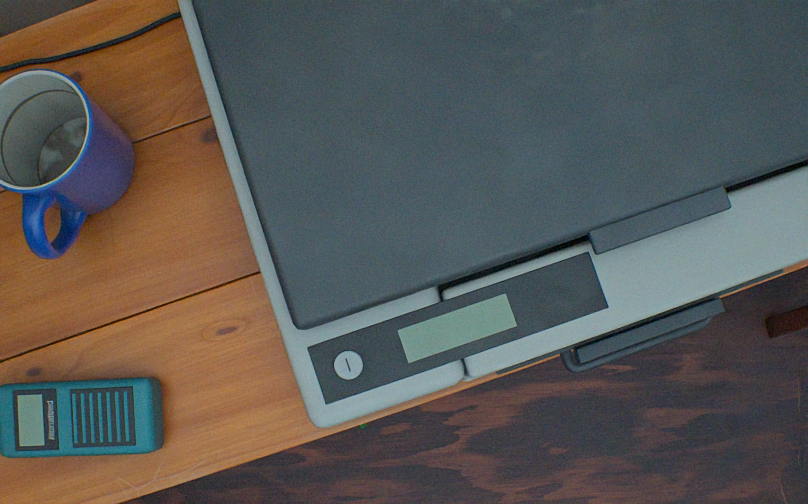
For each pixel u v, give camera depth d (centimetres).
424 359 43.6
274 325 57.3
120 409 53.5
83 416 53.5
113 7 59.8
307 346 43.8
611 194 43.0
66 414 53.6
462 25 44.0
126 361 57.0
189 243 57.9
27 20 89.0
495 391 138.1
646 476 136.5
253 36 43.9
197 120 59.0
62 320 57.3
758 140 43.3
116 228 58.0
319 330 43.9
